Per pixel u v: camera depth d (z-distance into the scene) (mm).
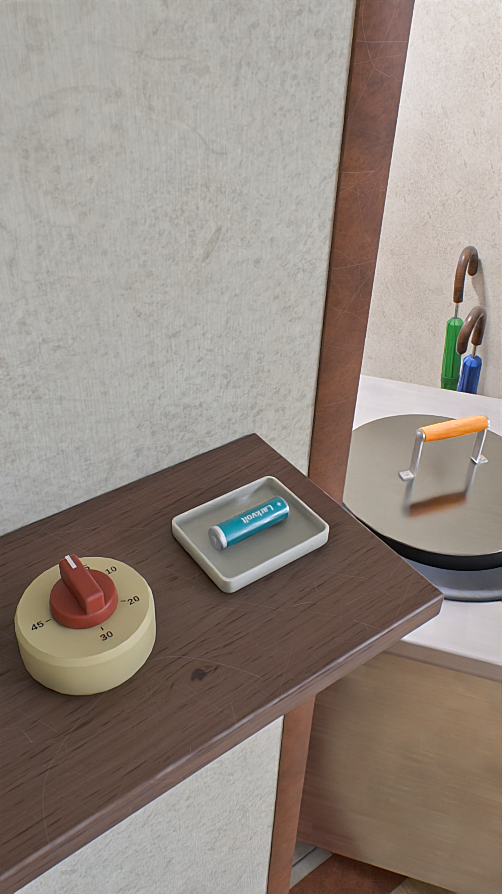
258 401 515
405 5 408
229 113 387
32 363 394
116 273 396
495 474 1245
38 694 358
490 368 2015
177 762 334
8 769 329
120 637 348
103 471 463
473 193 1871
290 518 456
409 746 1186
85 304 394
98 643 345
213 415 496
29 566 421
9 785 323
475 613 1080
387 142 451
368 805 1320
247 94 387
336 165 447
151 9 337
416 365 2240
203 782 767
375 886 1519
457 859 1338
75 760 333
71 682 346
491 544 1116
